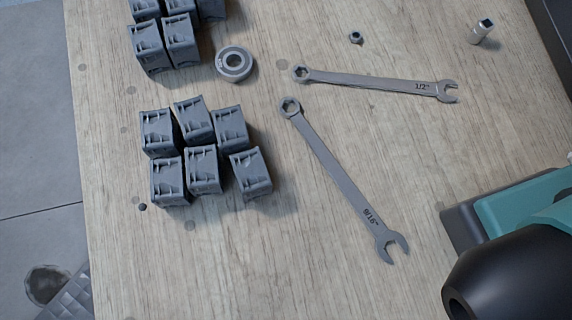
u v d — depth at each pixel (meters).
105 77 0.396
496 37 0.428
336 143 0.383
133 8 0.375
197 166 0.330
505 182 0.377
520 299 0.124
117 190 0.361
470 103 0.402
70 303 1.133
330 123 0.389
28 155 1.290
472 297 0.131
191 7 0.379
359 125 0.390
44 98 1.354
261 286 0.340
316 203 0.364
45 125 1.324
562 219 0.139
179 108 0.349
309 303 0.338
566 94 0.410
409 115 0.395
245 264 0.345
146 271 0.341
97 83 0.393
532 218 0.151
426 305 0.341
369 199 0.367
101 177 0.364
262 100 0.394
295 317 0.334
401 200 0.368
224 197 0.363
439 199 0.370
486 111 0.400
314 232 0.356
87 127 0.379
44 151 1.296
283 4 0.431
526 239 0.139
